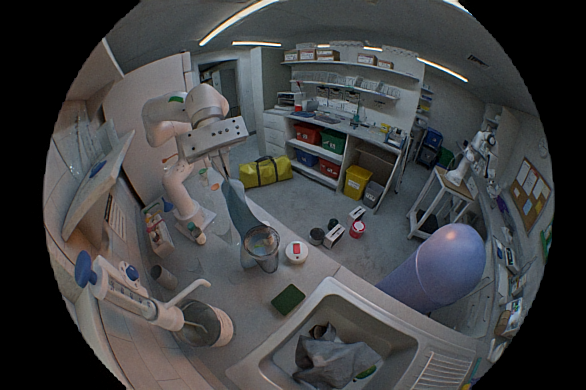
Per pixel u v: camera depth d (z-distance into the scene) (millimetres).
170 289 410
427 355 226
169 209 700
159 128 322
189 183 879
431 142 2562
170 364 133
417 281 618
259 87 1984
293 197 2143
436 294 489
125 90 319
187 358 213
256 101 2201
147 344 127
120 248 290
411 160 3177
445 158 2446
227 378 224
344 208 2012
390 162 1725
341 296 458
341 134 1935
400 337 351
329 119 1826
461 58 505
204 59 1815
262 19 937
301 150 2363
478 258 357
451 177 1078
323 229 1774
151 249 522
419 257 679
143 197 728
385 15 533
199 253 549
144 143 602
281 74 2050
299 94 2078
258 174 2133
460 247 442
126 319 126
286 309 402
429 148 2760
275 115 2110
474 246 393
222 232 632
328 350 378
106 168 155
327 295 463
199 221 623
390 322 366
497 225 596
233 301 432
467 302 499
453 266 434
